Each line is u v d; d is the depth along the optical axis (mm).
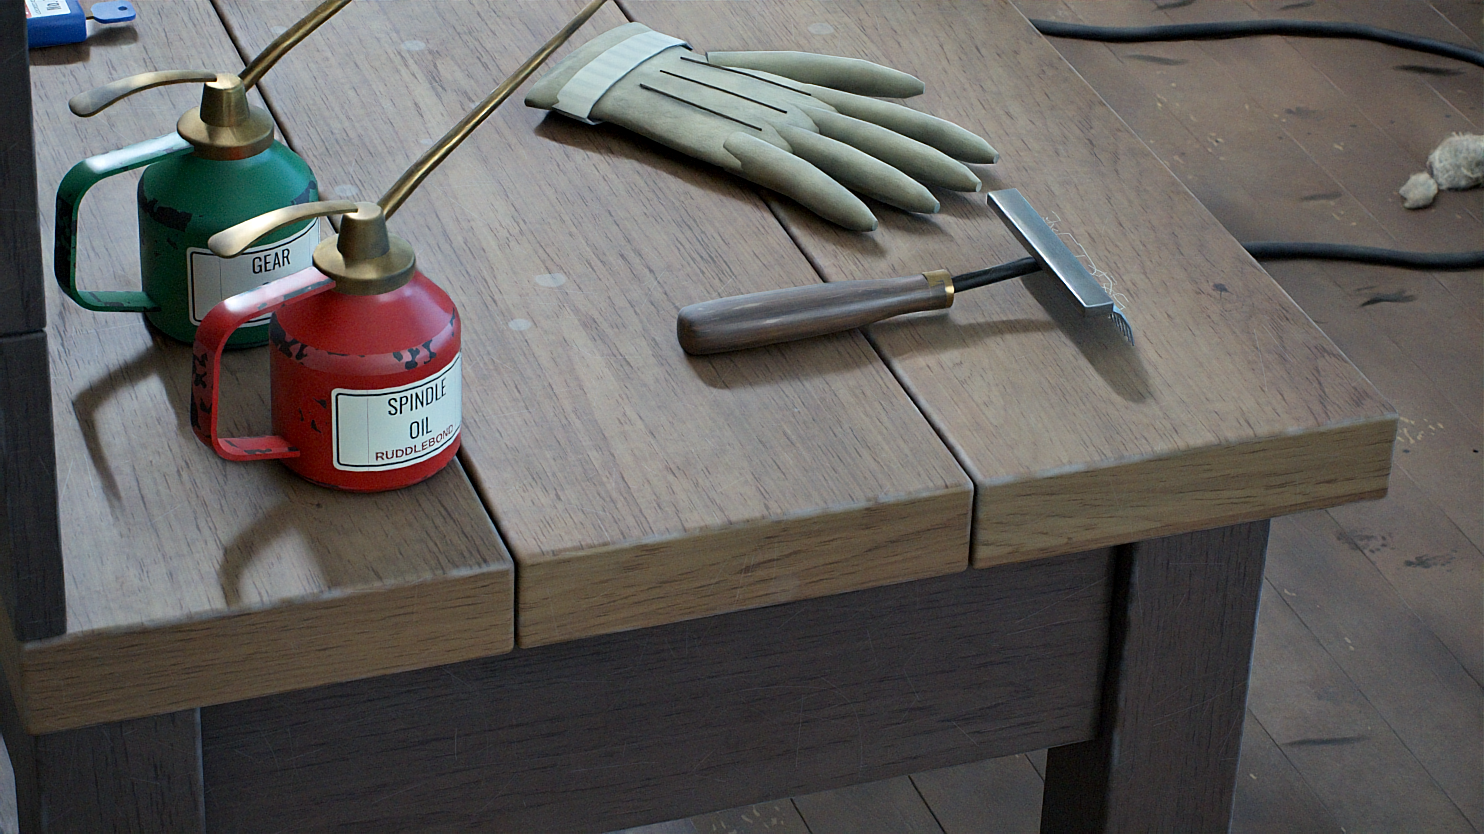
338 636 1637
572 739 1782
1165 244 1919
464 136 1678
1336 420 1779
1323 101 4042
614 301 1848
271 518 1672
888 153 1955
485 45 2084
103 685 1607
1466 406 3512
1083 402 1783
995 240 1916
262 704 1709
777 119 1969
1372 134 3980
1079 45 4135
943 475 1724
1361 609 3218
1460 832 2958
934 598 1816
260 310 1636
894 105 1985
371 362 1655
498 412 1755
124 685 1611
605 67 2010
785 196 1947
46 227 1889
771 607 1784
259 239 1620
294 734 1724
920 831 2933
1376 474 1802
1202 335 1842
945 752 1869
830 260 1891
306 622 1627
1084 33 4141
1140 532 1768
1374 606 3223
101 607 1608
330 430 1672
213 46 2069
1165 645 1864
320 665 1641
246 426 1736
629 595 1683
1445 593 3244
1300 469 1783
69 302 1826
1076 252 1908
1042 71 2083
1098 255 1906
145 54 2058
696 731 1806
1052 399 1785
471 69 2058
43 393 1525
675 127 1968
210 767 1717
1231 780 1927
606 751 1793
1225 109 4016
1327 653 3163
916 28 2123
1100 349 1826
